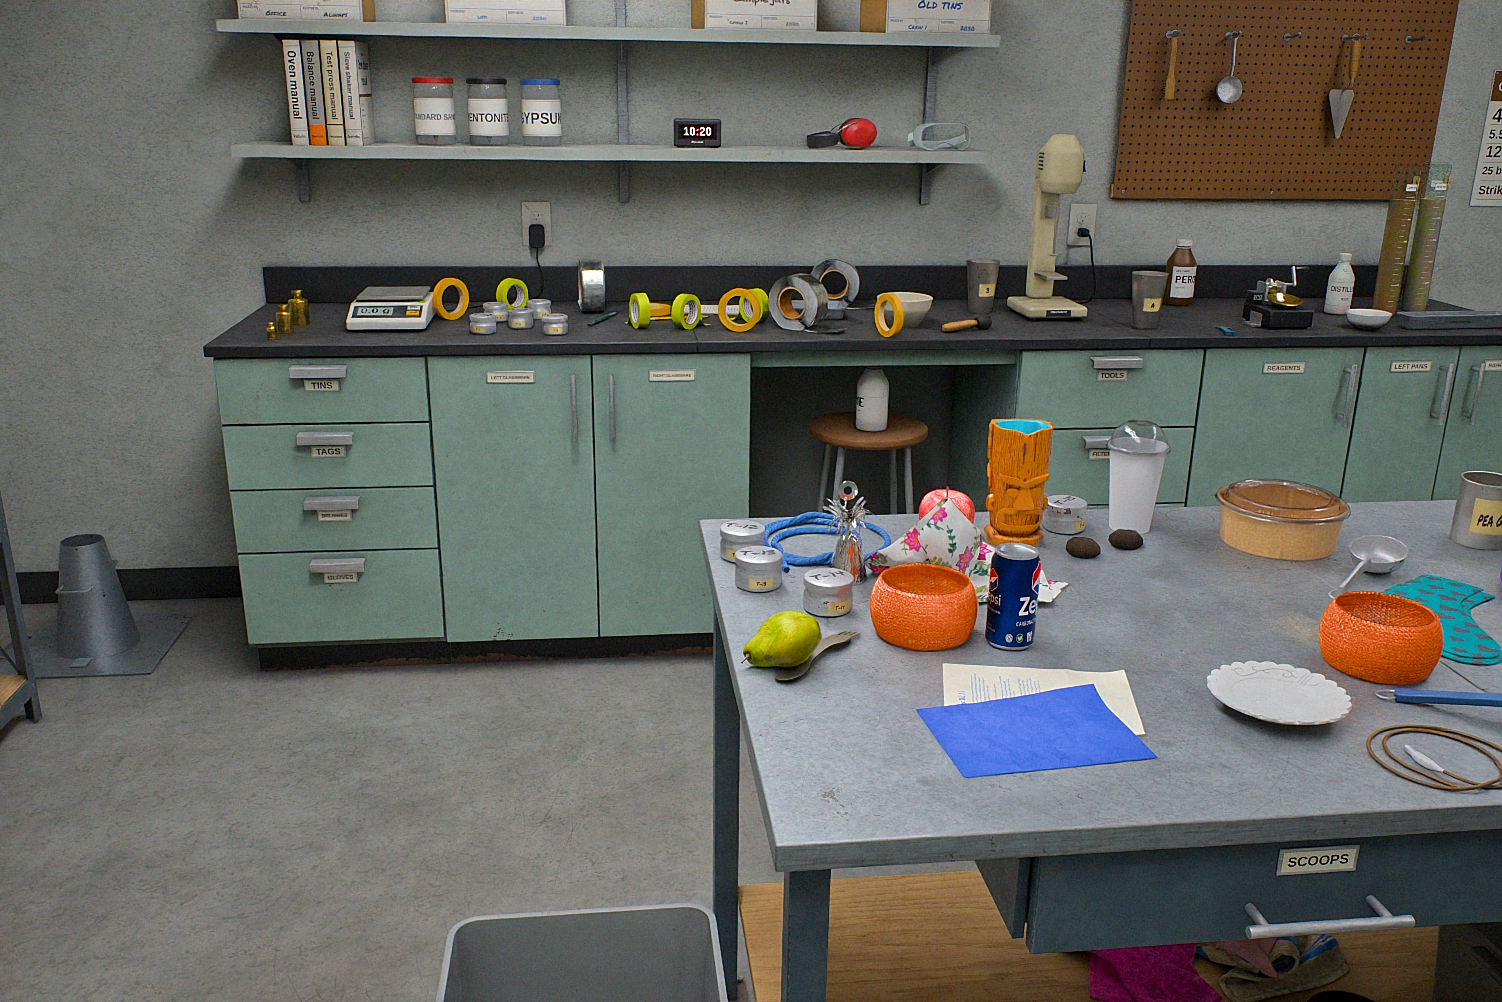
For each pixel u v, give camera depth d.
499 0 3.211
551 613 3.335
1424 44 3.745
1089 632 1.591
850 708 1.388
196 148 3.447
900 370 3.874
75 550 3.369
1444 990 1.824
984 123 3.685
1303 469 3.472
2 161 3.398
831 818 1.179
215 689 3.277
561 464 3.210
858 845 1.147
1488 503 1.880
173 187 3.471
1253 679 1.438
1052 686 1.442
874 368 3.382
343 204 3.539
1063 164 3.364
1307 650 1.550
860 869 2.566
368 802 2.776
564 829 2.688
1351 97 3.739
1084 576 1.774
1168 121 3.725
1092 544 1.839
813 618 1.479
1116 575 1.779
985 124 3.686
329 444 3.087
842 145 3.472
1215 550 1.882
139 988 2.201
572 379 3.100
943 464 3.989
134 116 3.403
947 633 1.518
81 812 2.722
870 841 1.148
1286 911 1.257
